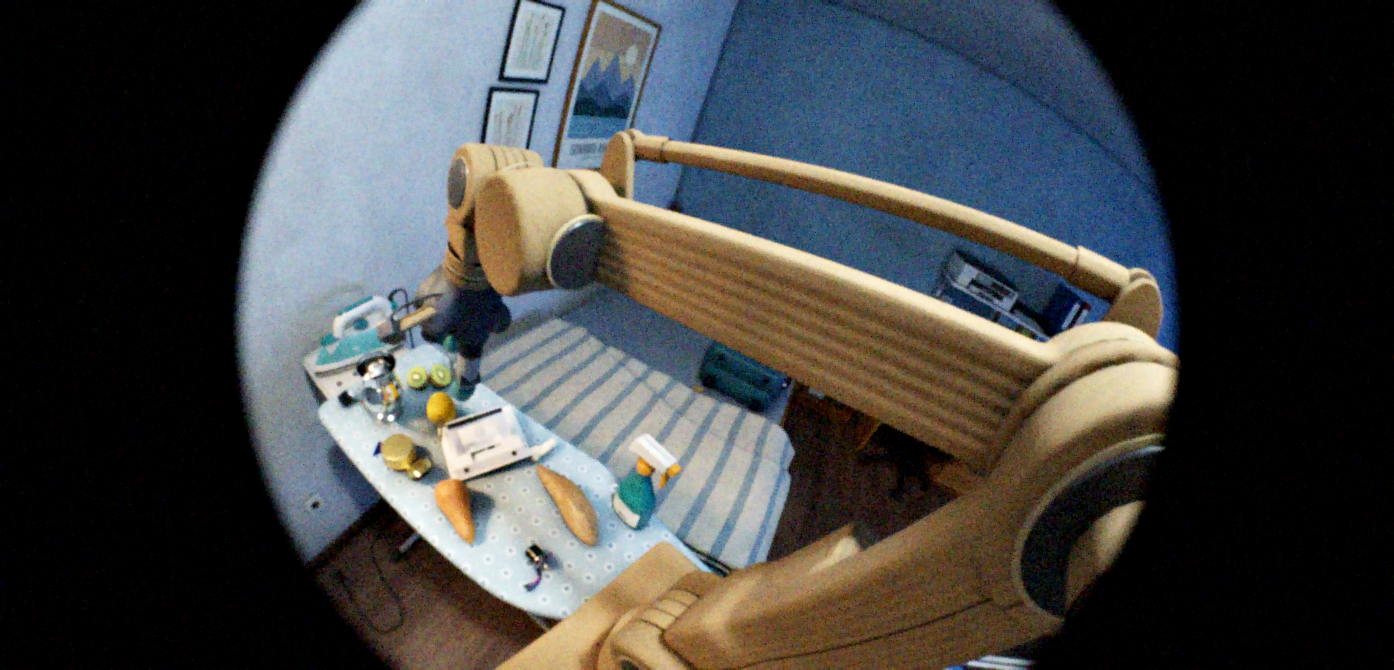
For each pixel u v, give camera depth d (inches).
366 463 23.09
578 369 60.35
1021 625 3.72
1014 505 3.47
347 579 34.58
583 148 61.81
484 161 10.60
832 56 81.14
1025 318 80.80
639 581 19.93
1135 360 3.22
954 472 87.13
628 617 14.39
